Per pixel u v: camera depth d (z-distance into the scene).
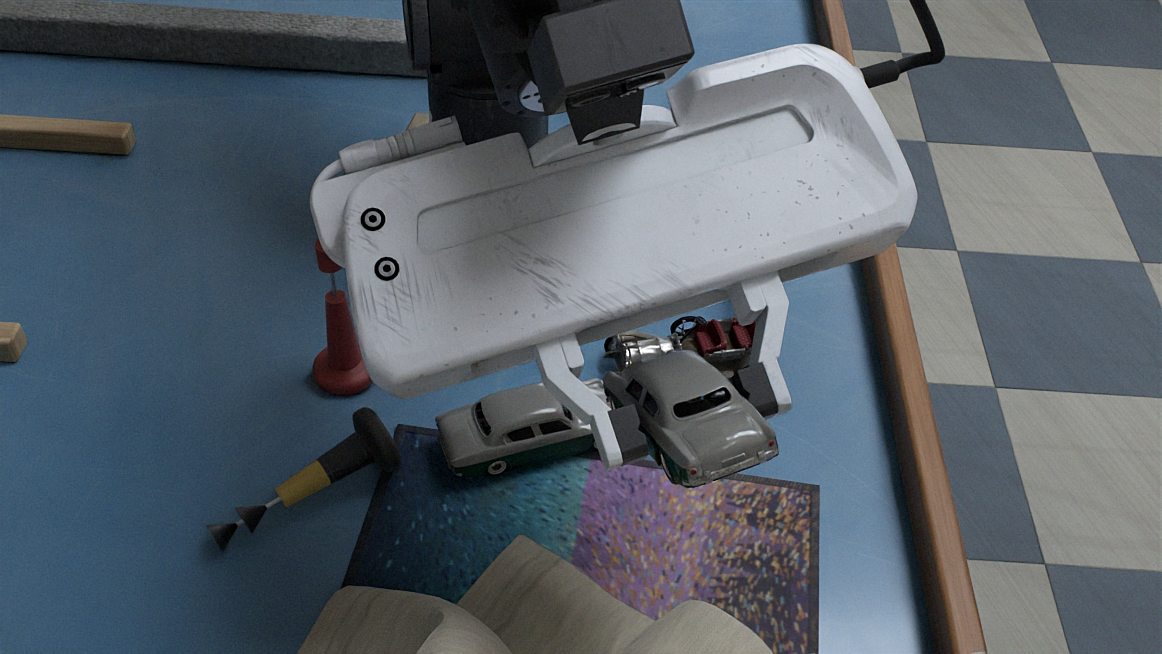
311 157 0.736
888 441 0.590
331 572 0.521
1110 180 2.034
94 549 0.524
